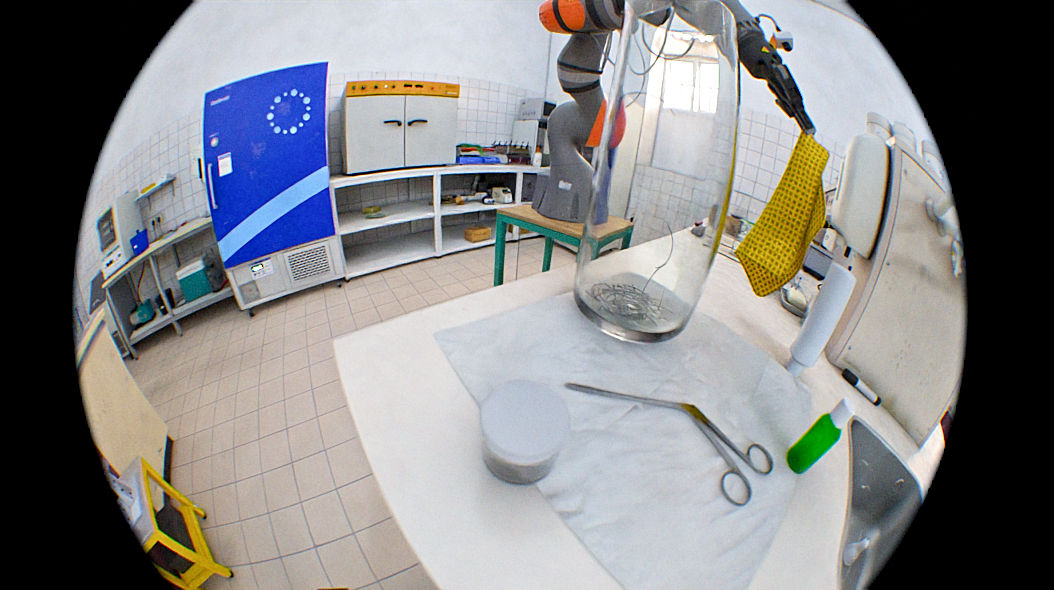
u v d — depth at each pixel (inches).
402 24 65.89
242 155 39.62
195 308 48.05
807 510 3.90
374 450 6.61
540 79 121.03
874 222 6.11
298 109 44.82
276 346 53.72
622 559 4.45
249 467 26.82
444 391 8.91
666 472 6.55
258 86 31.99
